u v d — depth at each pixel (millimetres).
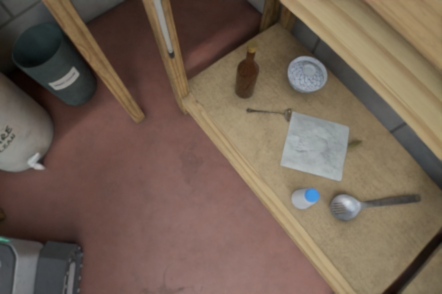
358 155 862
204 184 976
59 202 958
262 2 1147
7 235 919
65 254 792
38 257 774
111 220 939
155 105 1073
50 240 916
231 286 873
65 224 934
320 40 1007
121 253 905
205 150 1015
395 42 157
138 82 1105
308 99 923
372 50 176
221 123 898
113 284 874
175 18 1205
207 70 960
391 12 124
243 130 890
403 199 806
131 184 978
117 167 997
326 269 759
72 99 1020
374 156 860
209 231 927
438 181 909
